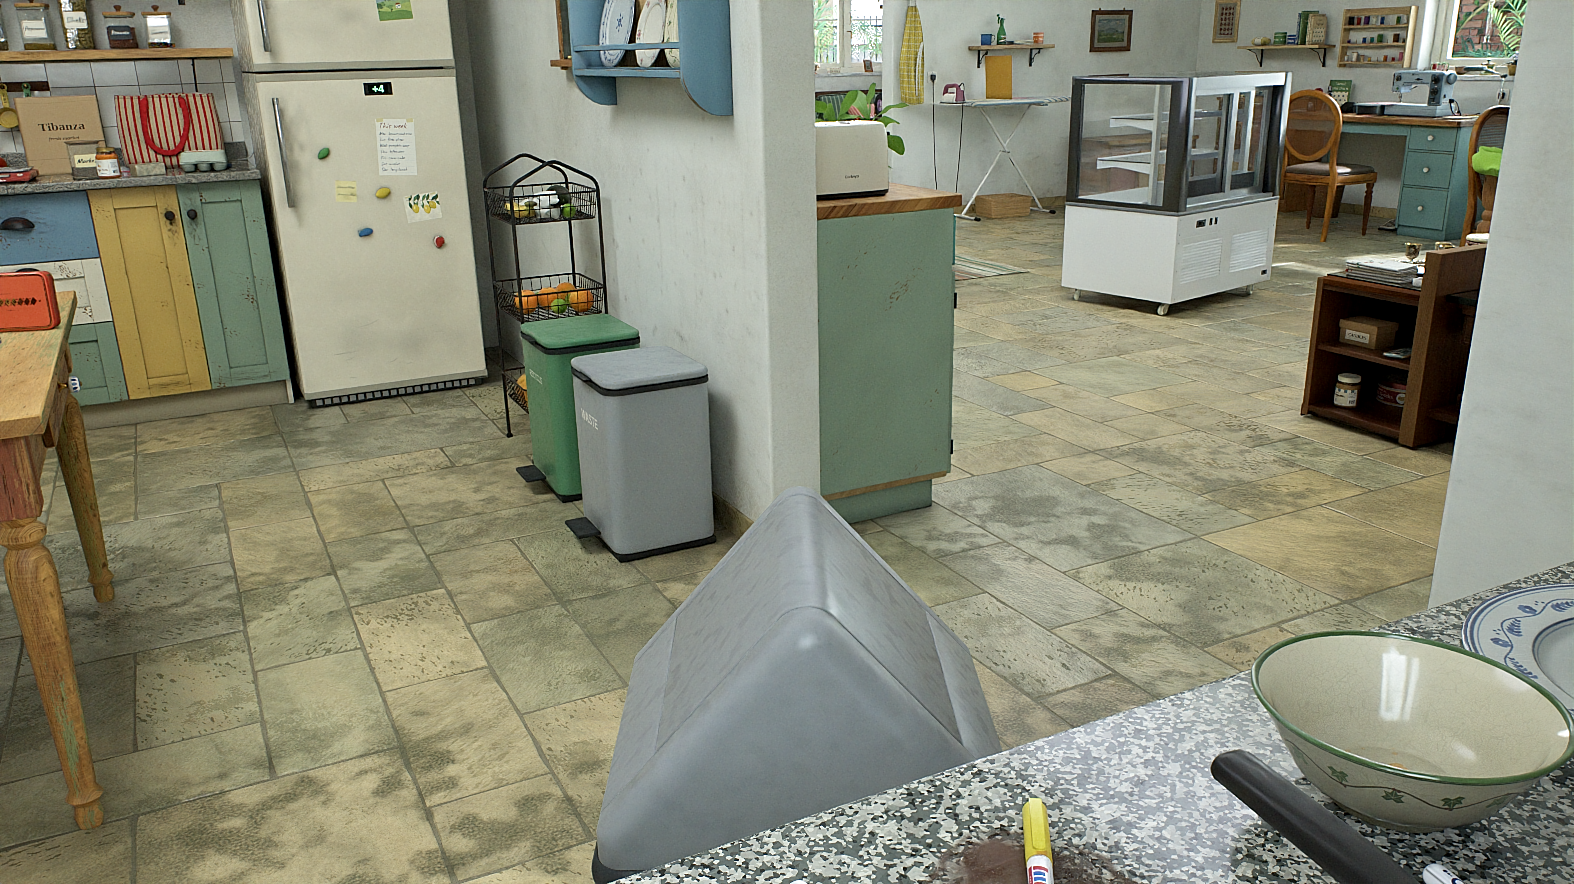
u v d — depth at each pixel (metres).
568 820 2.121
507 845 2.057
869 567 1.216
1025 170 9.736
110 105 4.620
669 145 3.342
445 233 4.660
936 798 0.647
